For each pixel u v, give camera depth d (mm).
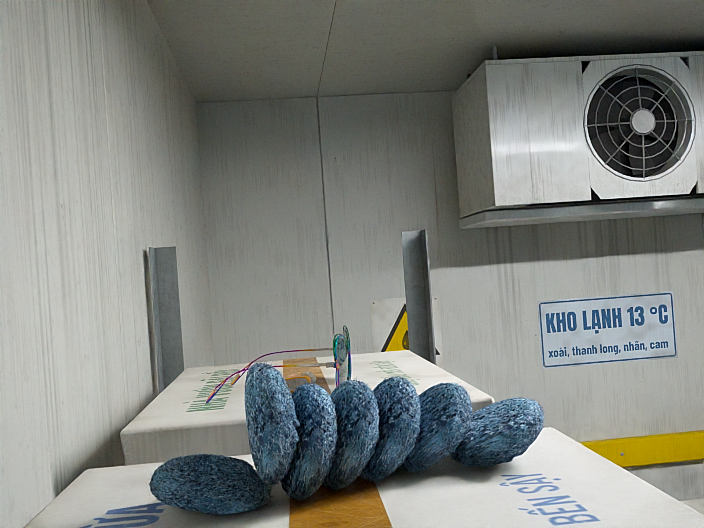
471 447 430
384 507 378
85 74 840
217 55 1682
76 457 701
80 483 471
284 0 1378
